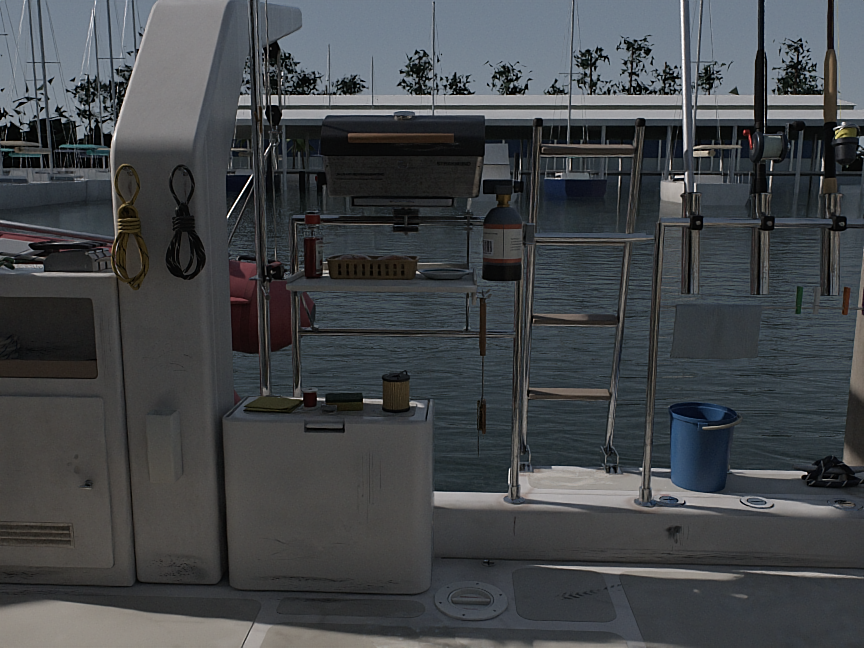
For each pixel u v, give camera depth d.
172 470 1.913
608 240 2.068
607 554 2.173
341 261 1.970
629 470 2.446
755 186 2.087
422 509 1.957
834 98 2.074
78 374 1.930
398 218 2.080
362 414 1.974
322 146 1.940
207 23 2.040
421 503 1.953
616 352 2.367
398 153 1.934
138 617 1.884
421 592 1.996
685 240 2.083
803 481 2.359
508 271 1.984
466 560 2.181
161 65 1.969
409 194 1.961
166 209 1.863
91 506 1.972
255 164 2.079
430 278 2.010
